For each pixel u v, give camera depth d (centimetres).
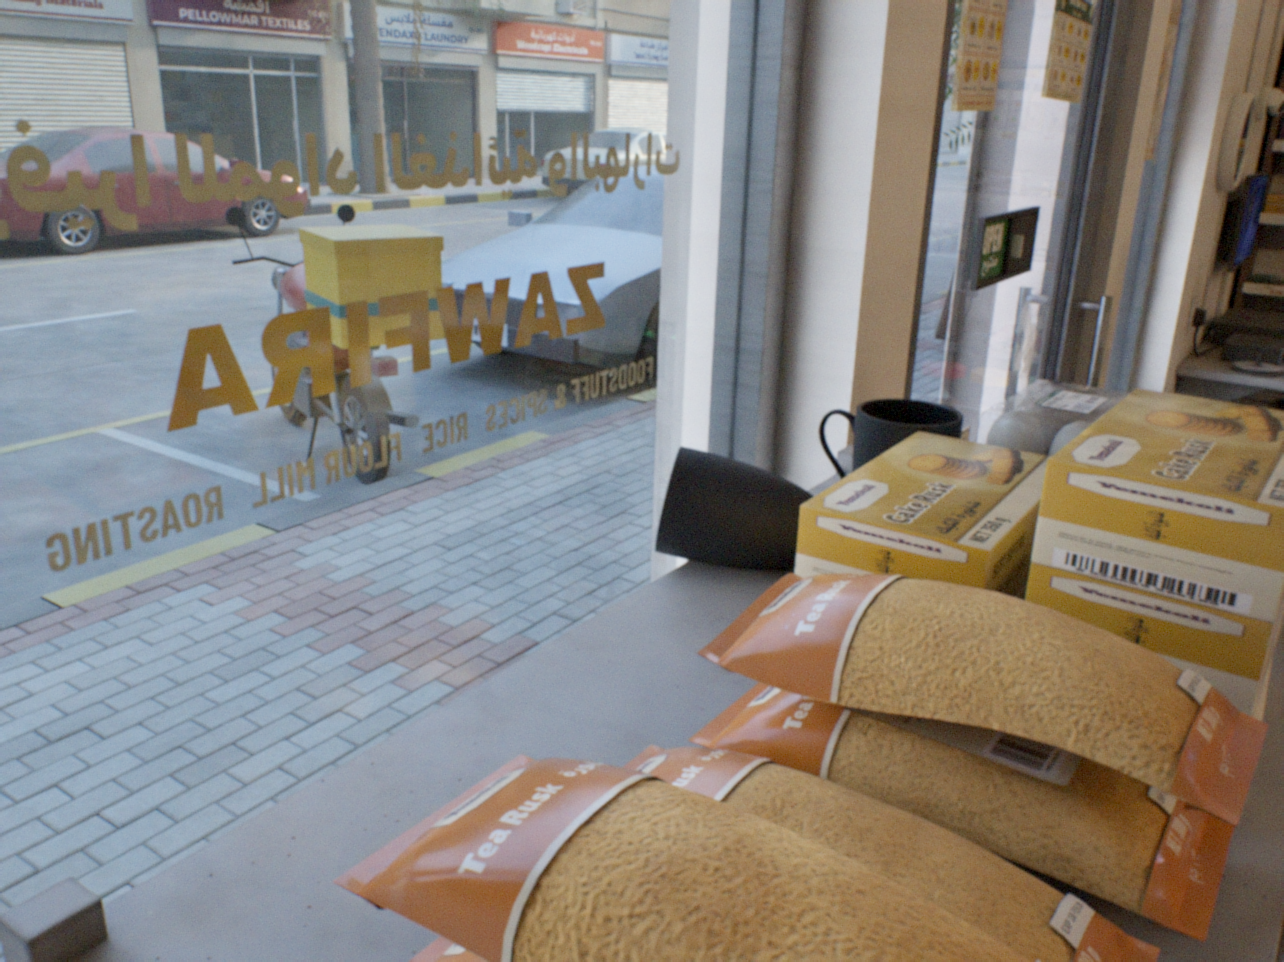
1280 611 54.5
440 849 36.2
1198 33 262.1
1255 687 52.3
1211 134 266.0
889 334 114.6
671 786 38.1
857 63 100.3
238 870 49.7
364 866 38.2
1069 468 54.8
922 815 50.7
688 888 32.3
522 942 33.1
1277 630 58.6
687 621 75.1
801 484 115.3
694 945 30.8
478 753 59.2
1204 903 46.3
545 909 33.1
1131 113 190.5
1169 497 52.3
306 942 45.6
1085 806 48.2
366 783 56.3
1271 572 50.5
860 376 110.4
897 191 108.2
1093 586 55.6
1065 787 49.0
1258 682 52.2
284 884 48.9
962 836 49.7
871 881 33.3
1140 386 290.2
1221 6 258.1
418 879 35.7
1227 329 323.7
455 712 63.1
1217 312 344.5
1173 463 55.3
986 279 154.1
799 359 111.6
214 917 46.8
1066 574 56.3
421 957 42.3
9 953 43.9
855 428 88.1
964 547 59.5
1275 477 53.6
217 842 51.5
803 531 65.0
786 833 35.4
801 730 54.4
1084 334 204.5
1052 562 56.5
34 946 42.8
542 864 34.0
